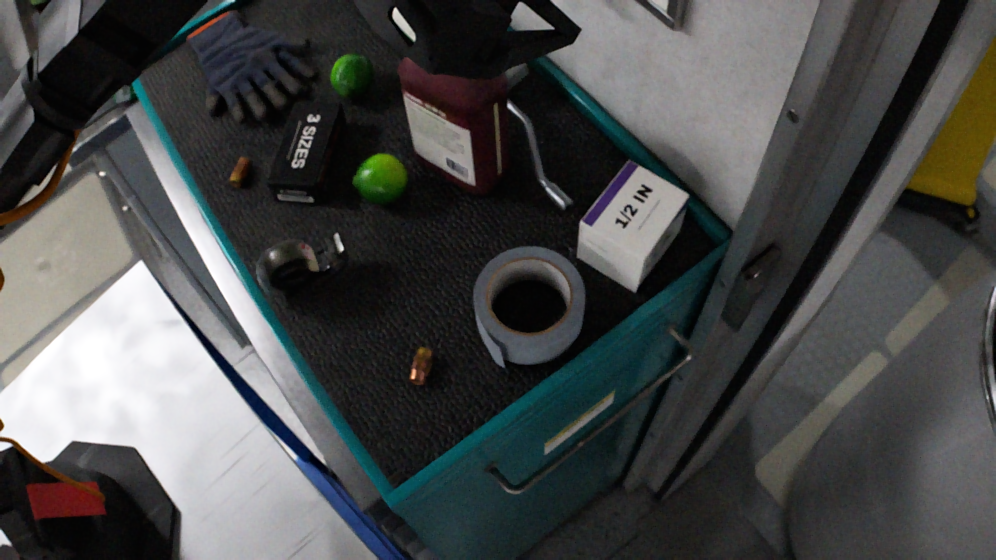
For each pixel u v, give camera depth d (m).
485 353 0.793
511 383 0.779
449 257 0.843
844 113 0.582
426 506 0.781
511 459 0.864
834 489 1.281
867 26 0.494
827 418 1.766
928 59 0.464
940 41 0.445
